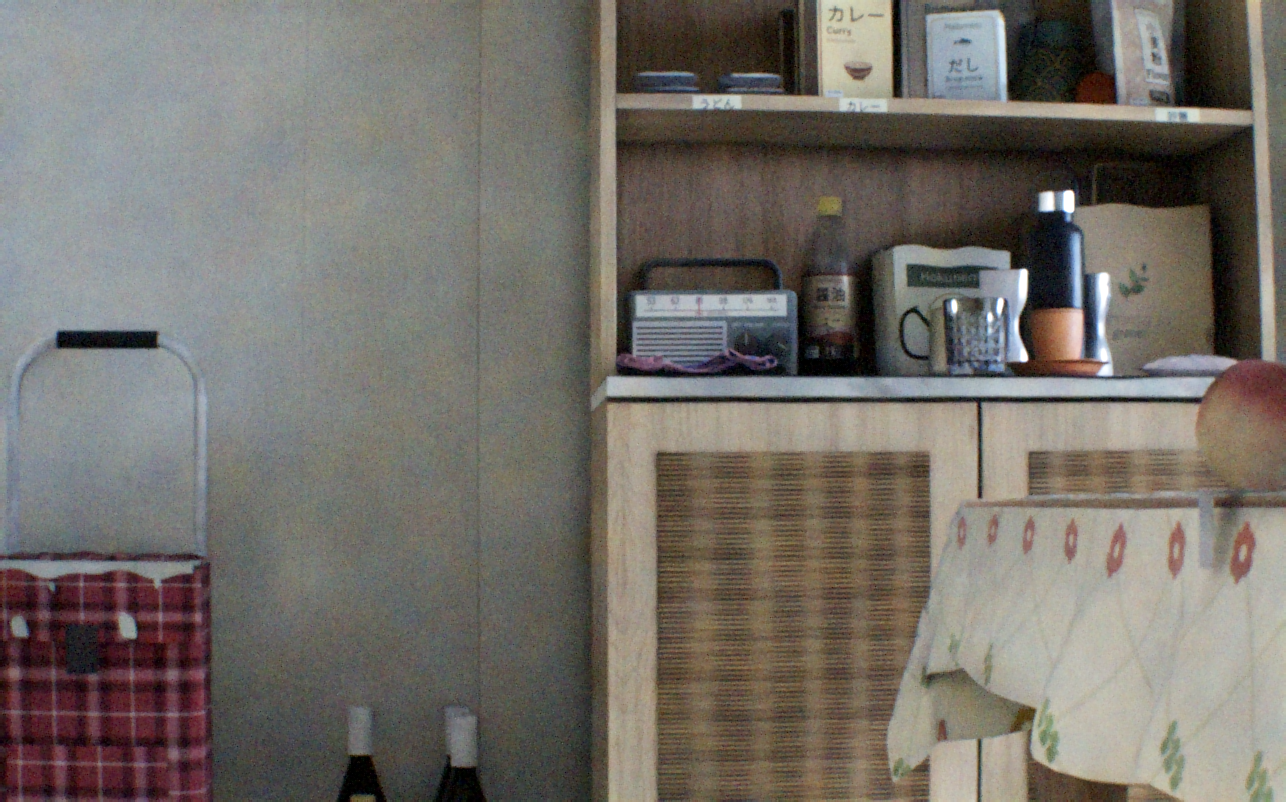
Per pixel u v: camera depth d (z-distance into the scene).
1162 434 2.497
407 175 2.870
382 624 2.835
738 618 2.445
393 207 2.867
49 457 2.813
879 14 2.713
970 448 2.479
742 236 2.890
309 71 2.868
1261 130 2.683
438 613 2.842
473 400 2.861
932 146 2.896
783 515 2.455
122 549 2.814
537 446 2.864
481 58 2.887
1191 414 2.501
